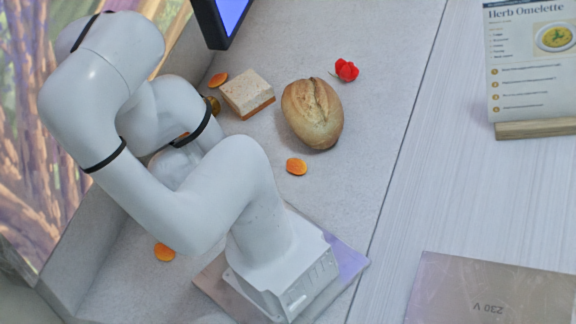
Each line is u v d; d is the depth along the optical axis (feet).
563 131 4.011
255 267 3.581
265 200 3.288
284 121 4.540
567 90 3.973
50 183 3.696
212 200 3.036
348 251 3.830
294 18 5.121
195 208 2.995
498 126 4.063
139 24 2.922
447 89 4.423
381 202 4.019
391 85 4.539
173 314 3.854
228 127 4.607
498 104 4.074
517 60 3.913
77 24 3.068
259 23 5.167
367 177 4.142
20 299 3.745
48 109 2.761
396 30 4.833
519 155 4.019
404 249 3.807
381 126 4.352
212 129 3.460
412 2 4.969
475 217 3.836
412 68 4.591
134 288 4.006
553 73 3.928
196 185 3.063
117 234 4.247
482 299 3.448
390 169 4.143
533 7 3.741
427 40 4.715
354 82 4.621
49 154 3.665
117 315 3.922
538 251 3.642
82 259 3.979
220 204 3.048
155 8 4.359
